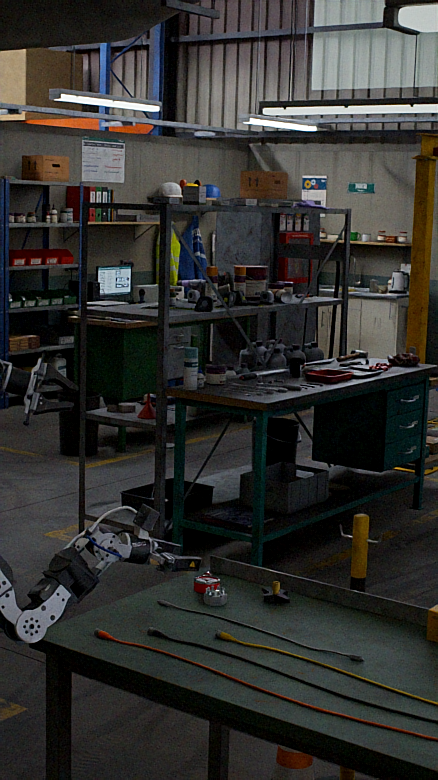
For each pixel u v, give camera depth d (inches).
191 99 534.08
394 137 475.74
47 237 412.72
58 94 341.76
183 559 88.24
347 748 78.43
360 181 476.35
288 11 498.38
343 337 279.24
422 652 94.57
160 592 107.35
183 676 88.47
